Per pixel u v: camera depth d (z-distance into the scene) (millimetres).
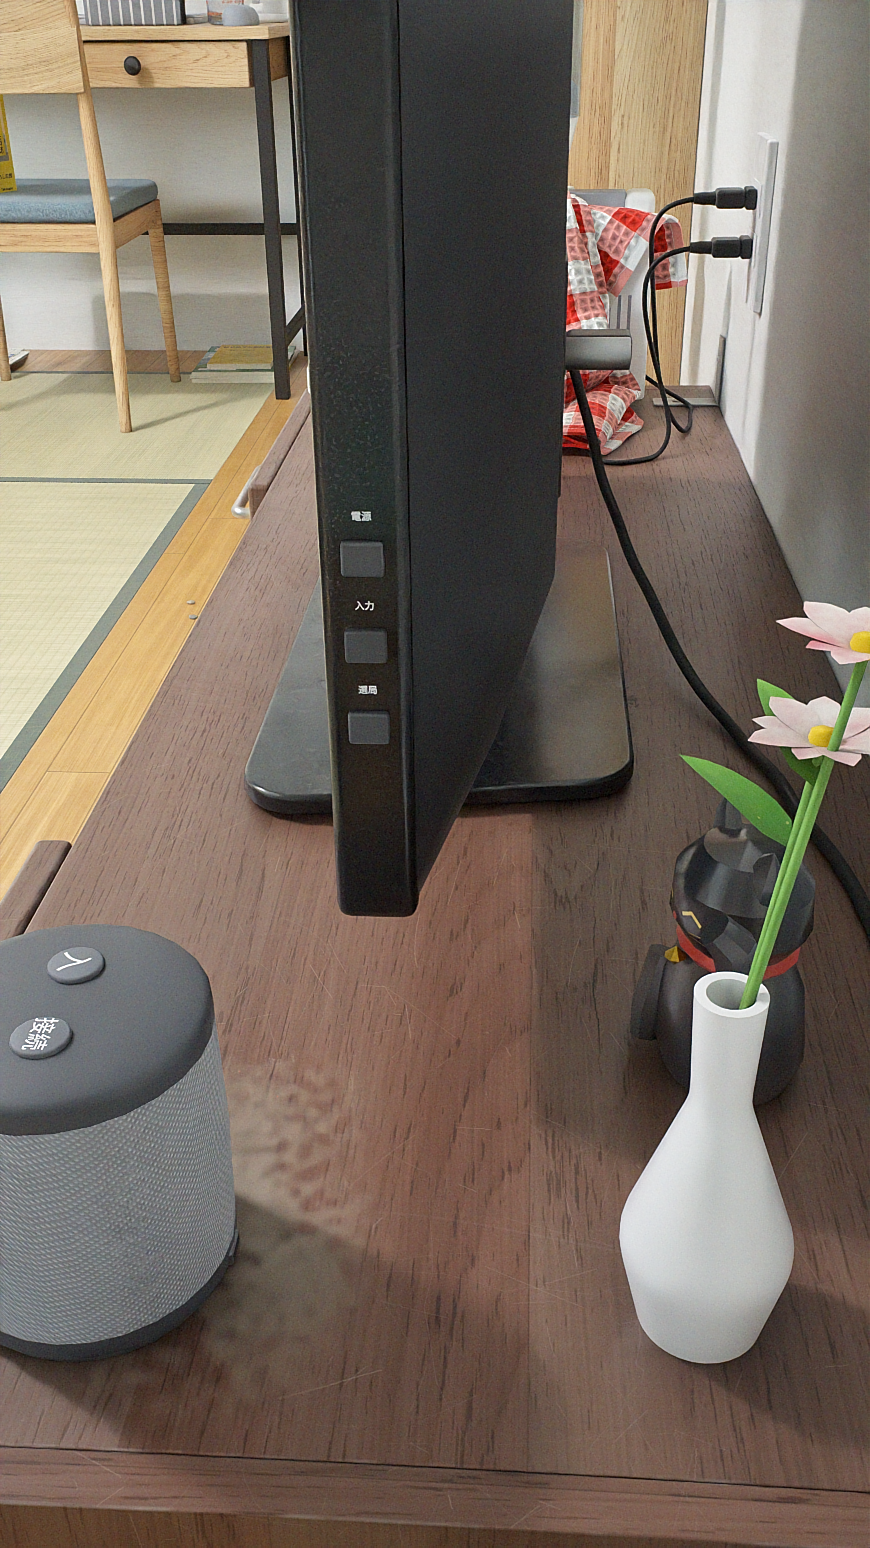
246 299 3532
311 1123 489
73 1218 374
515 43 415
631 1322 415
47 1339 396
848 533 784
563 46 468
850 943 578
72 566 2239
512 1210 453
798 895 463
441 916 598
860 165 779
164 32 2804
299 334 3564
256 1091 504
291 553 993
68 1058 371
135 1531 371
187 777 708
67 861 641
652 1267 388
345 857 474
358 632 432
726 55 1350
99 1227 378
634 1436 383
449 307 411
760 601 902
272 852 645
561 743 707
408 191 380
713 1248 379
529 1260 435
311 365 398
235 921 597
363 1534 366
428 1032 531
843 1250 438
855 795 683
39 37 2566
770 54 1093
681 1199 381
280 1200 458
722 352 1303
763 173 1064
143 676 1872
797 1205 454
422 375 407
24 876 633
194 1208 398
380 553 419
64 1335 395
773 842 475
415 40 366
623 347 565
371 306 388
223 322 3562
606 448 1198
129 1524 370
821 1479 371
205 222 3452
